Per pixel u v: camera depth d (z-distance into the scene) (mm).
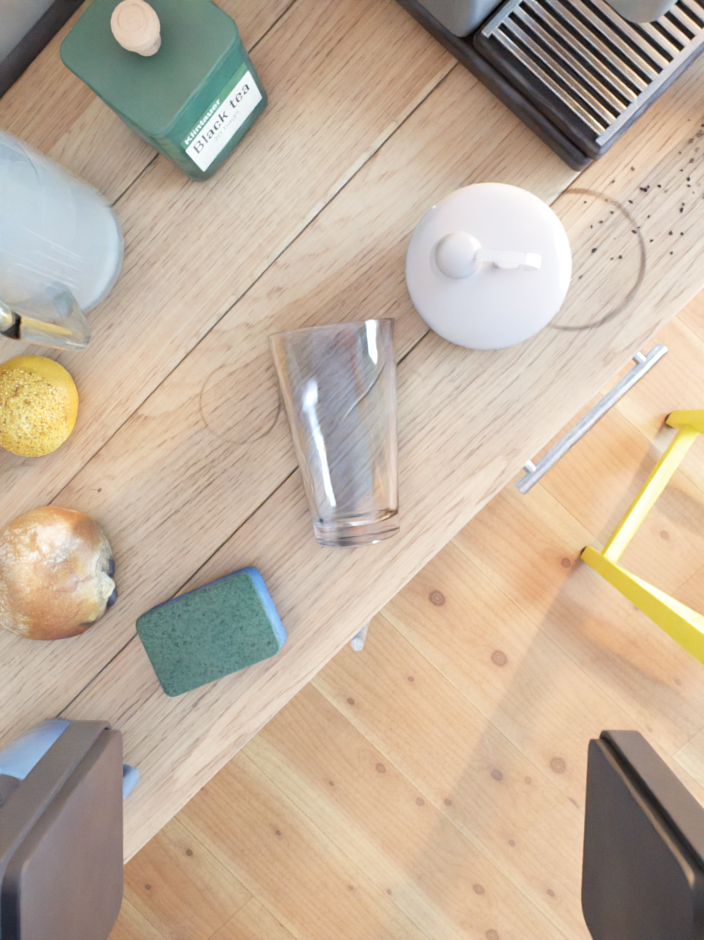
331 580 588
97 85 478
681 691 1434
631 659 1439
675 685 1435
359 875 1504
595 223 559
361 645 710
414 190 569
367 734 1490
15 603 545
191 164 539
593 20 504
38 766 104
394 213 571
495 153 563
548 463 653
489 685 1465
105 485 600
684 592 1425
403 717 1482
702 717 1433
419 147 567
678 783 103
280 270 580
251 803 1516
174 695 570
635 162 554
